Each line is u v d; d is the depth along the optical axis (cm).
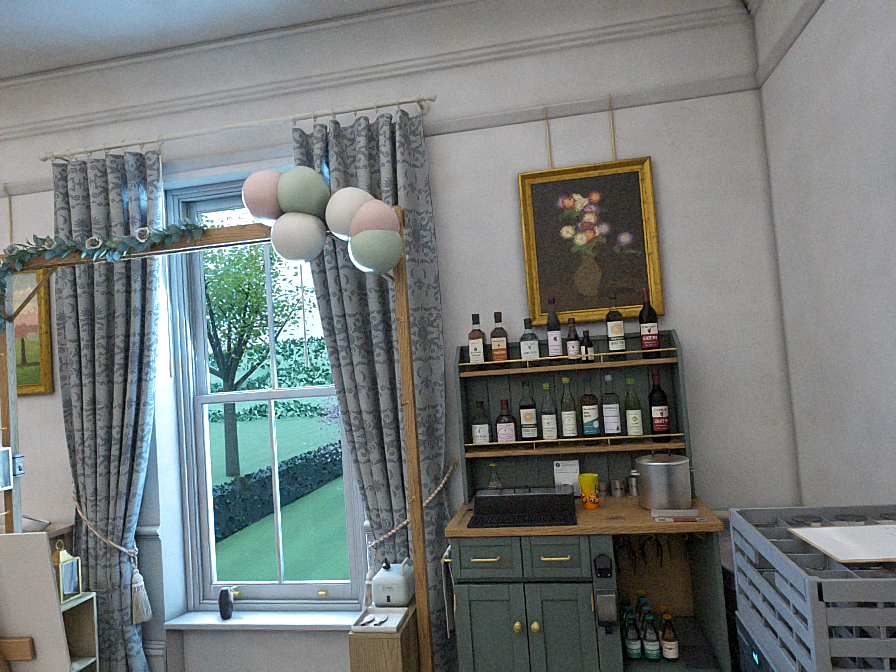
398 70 295.6
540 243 279.3
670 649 221.6
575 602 218.1
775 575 119.3
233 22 280.5
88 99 322.6
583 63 280.8
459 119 287.9
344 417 281.6
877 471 191.4
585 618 216.6
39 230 332.1
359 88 300.7
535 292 278.5
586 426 260.3
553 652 218.9
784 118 242.1
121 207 303.6
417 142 284.9
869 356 190.5
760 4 257.2
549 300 266.8
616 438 253.8
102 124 326.6
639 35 275.8
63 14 265.6
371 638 218.5
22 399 330.5
